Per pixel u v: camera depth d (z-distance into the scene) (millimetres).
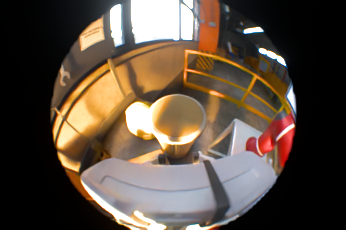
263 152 214
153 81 954
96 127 416
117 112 544
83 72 177
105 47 220
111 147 412
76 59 92
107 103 477
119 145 428
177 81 1751
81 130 282
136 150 418
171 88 1574
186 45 1429
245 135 410
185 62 1581
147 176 58
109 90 458
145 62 687
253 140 340
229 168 53
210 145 922
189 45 1595
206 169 58
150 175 60
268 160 622
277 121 125
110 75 415
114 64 378
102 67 305
